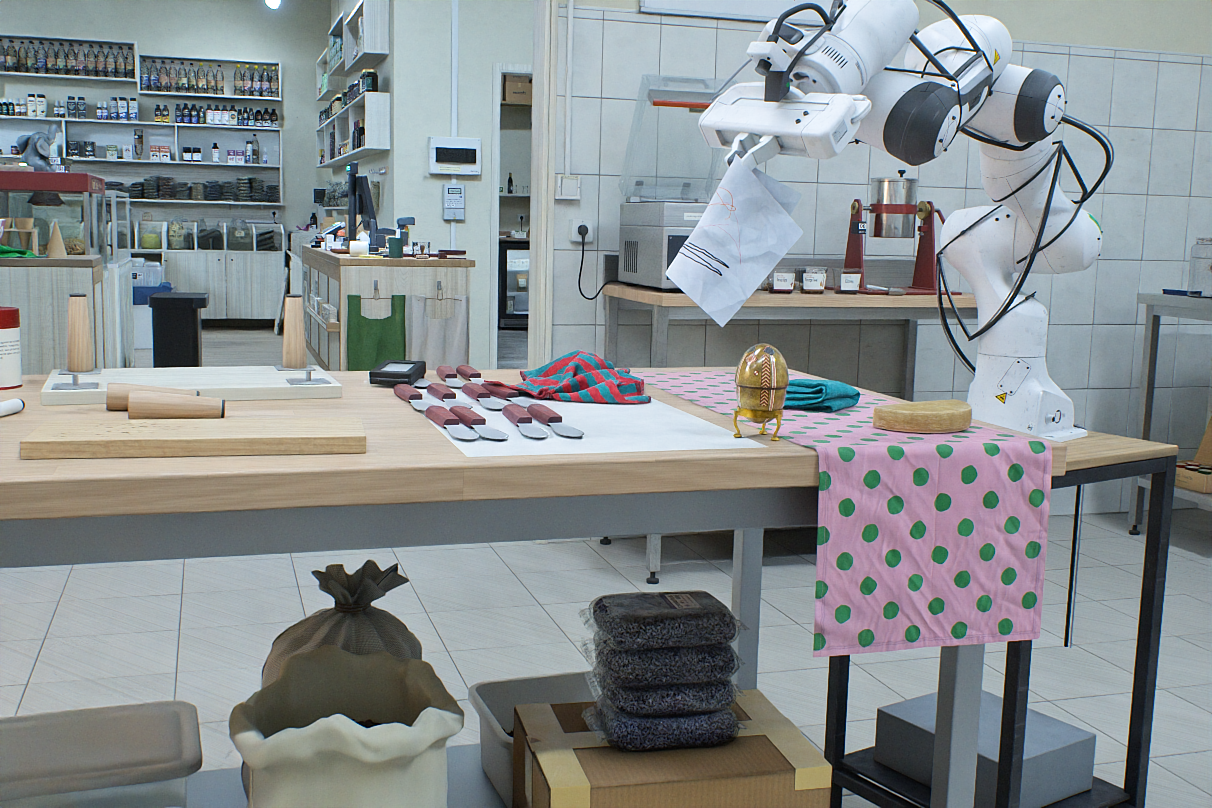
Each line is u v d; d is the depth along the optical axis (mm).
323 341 6561
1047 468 1489
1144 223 4893
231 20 11951
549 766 1536
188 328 6780
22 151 6291
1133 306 4931
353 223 6535
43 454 1253
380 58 8662
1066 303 4837
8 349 1722
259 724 1500
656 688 1586
